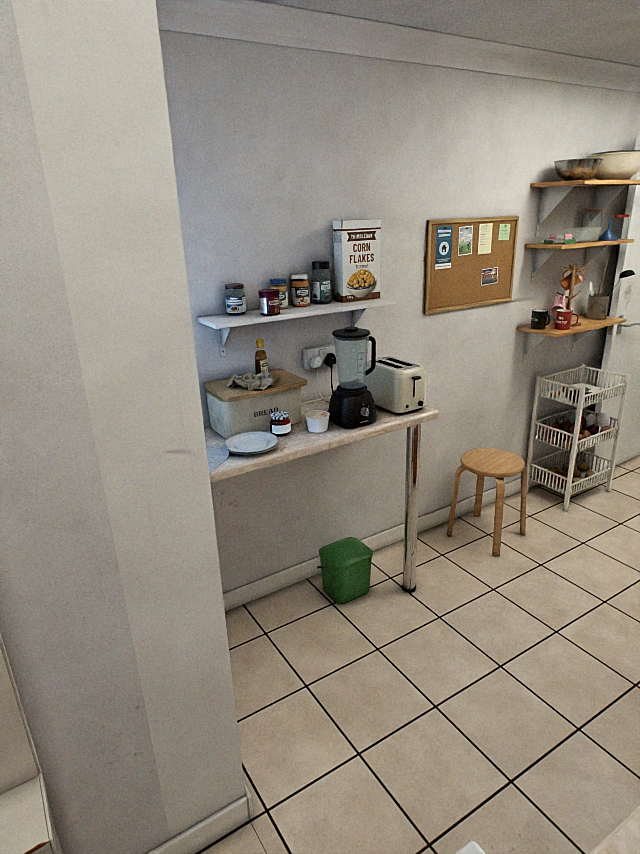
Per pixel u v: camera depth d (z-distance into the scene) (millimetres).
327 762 1834
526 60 2528
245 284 2148
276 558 2624
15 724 1152
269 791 1748
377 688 2110
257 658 2269
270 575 2627
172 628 1338
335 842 1601
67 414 1069
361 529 2870
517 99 2602
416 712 2004
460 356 2892
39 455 1063
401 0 1835
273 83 1987
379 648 2301
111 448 1133
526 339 3130
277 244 2171
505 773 1780
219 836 1615
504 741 1886
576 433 3094
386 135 2289
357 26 2037
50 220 962
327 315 2387
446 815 1663
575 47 2462
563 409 3524
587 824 1627
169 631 1336
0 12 849
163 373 1146
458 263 2685
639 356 3558
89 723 1291
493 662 2212
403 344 2662
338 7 1882
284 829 1639
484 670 2175
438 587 2657
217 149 1949
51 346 1020
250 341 2229
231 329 2171
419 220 2502
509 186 2733
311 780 1777
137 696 1341
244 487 2414
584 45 2436
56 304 1004
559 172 2729
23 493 1068
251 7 1822
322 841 1605
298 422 2233
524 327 3034
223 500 2376
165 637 1335
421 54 2257
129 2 932
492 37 2274
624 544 2942
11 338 982
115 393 1106
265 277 2184
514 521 3187
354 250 2247
